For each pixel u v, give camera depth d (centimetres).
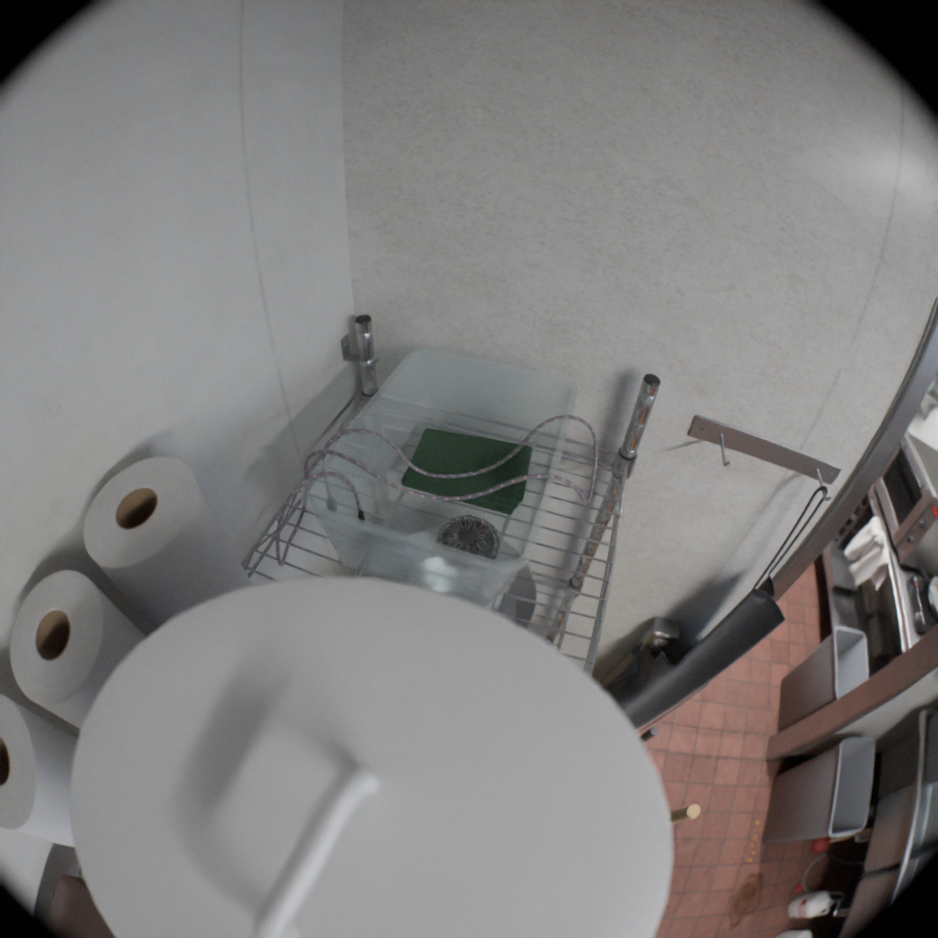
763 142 31.5
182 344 39.0
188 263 35.6
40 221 17.5
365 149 49.8
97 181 20.9
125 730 13.9
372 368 72.5
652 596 96.1
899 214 26.3
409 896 10.9
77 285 24.1
